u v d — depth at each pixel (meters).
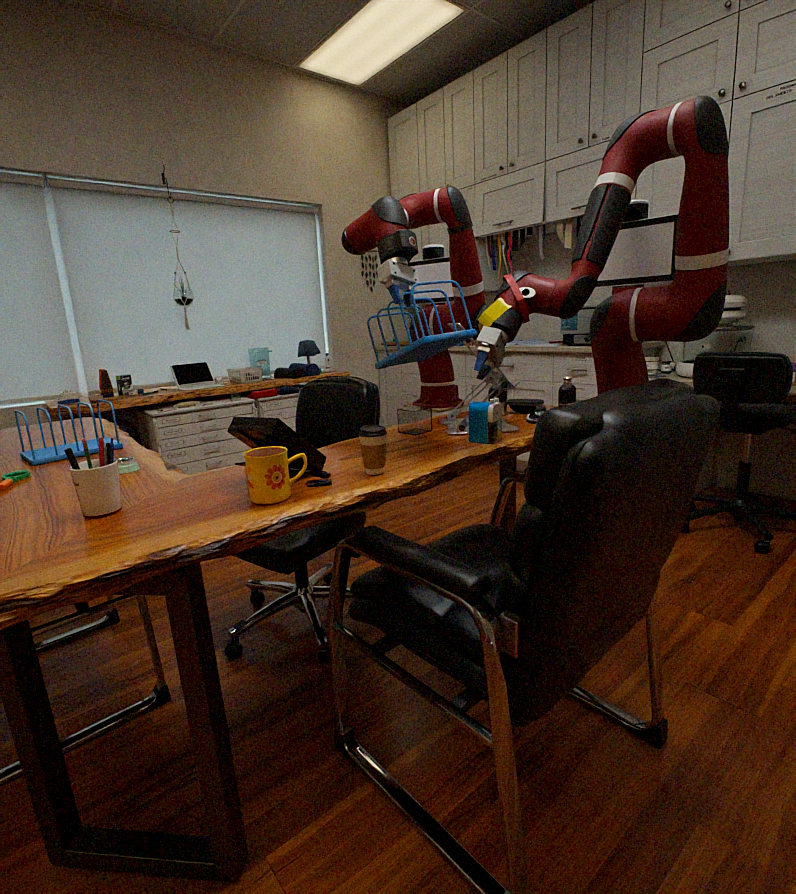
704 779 1.163
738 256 2.485
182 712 1.466
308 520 0.969
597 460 0.675
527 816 1.101
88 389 3.229
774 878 0.942
